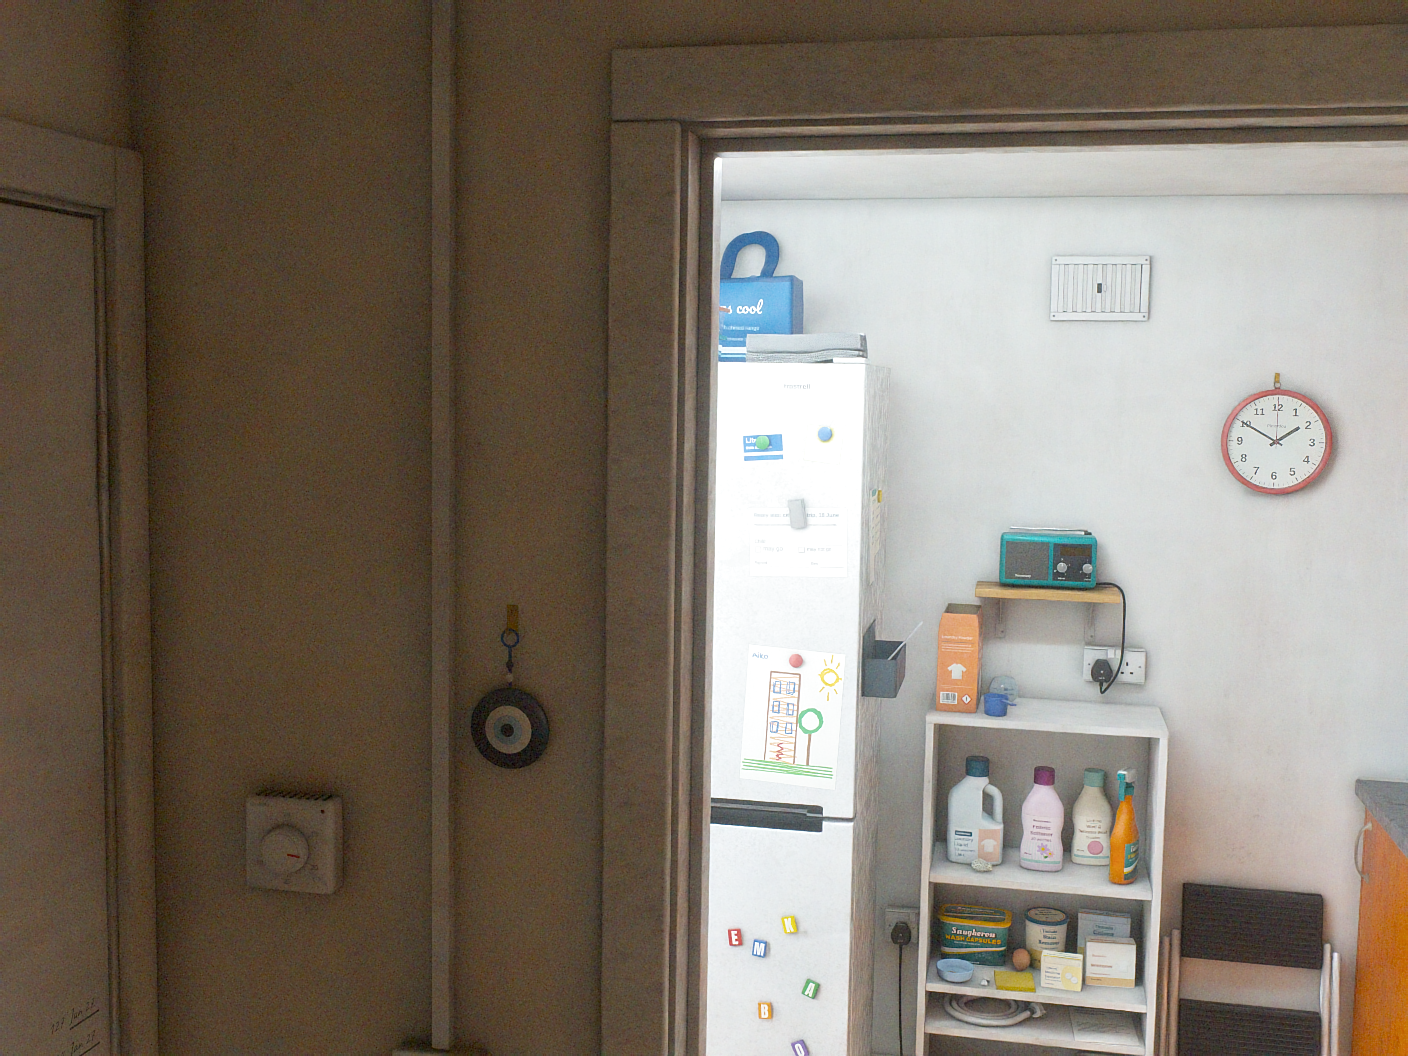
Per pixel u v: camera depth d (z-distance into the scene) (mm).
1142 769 3660
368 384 1283
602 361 1236
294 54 1272
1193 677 3627
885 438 3584
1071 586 3571
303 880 1308
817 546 3147
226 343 1309
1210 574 3598
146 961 1355
